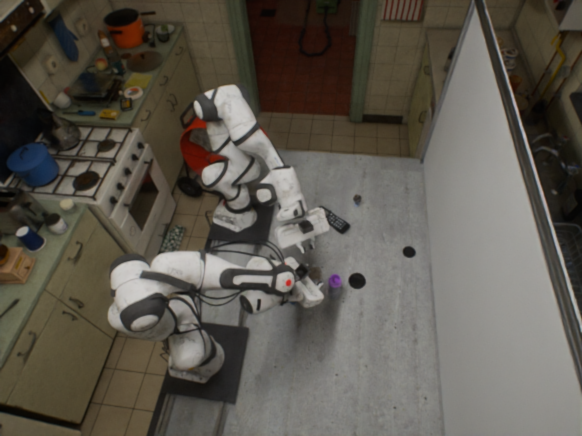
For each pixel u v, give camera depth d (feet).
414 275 5.763
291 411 4.778
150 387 7.517
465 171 4.633
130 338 8.103
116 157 7.304
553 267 2.516
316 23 15.039
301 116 11.915
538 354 2.713
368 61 9.909
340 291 5.454
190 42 10.202
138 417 7.218
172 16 9.673
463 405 4.051
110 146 7.469
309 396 4.867
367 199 6.631
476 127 4.380
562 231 5.724
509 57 7.827
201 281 3.375
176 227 9.464
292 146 11.175
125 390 7.507
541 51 7.430
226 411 4.743
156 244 8.903
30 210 6.017
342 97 12.351
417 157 9.248
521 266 3.064
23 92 6.931
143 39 9.308
